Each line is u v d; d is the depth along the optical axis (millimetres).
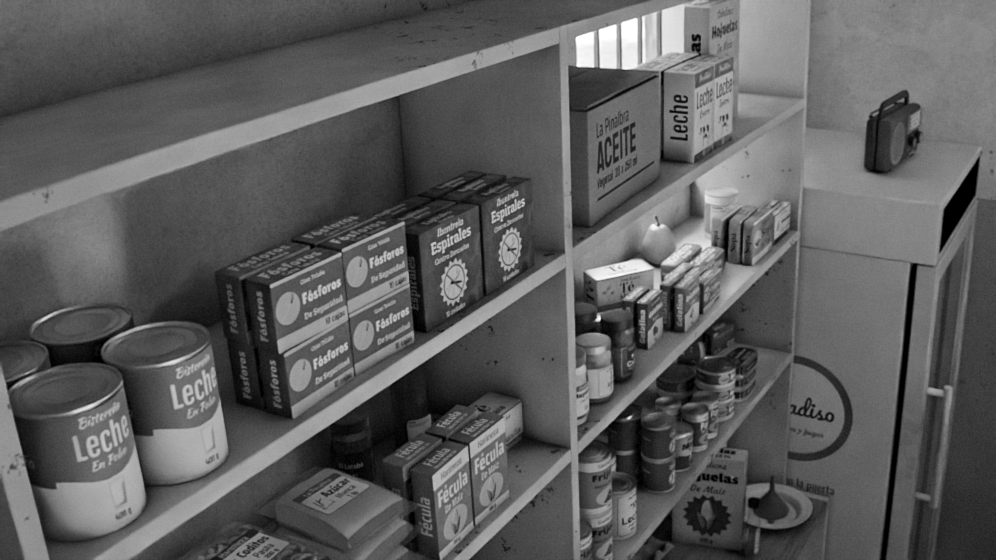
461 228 1344
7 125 1013
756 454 2853
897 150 2687
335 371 1172
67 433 885
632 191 1798
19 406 895
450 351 1737
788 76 2476
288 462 1532
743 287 2291
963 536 3382
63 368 963
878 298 2578
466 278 1372
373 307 1217
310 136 1472
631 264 2216
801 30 2426
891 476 2726
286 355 1096
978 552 3374
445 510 1410
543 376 1659
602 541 1896
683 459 2197
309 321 1123
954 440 3296
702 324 2105
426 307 1306
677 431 2205
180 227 1294
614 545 1976
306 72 1199
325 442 1599
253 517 1482
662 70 1964
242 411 1140
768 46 2476
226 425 1112
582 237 1623
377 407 1698
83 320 1068
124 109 1055
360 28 1501
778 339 2711
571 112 1610
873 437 2703
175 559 1362
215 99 1080
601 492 1862
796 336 2720
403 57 1265
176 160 914
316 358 1140
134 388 968
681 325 2063
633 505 1984
